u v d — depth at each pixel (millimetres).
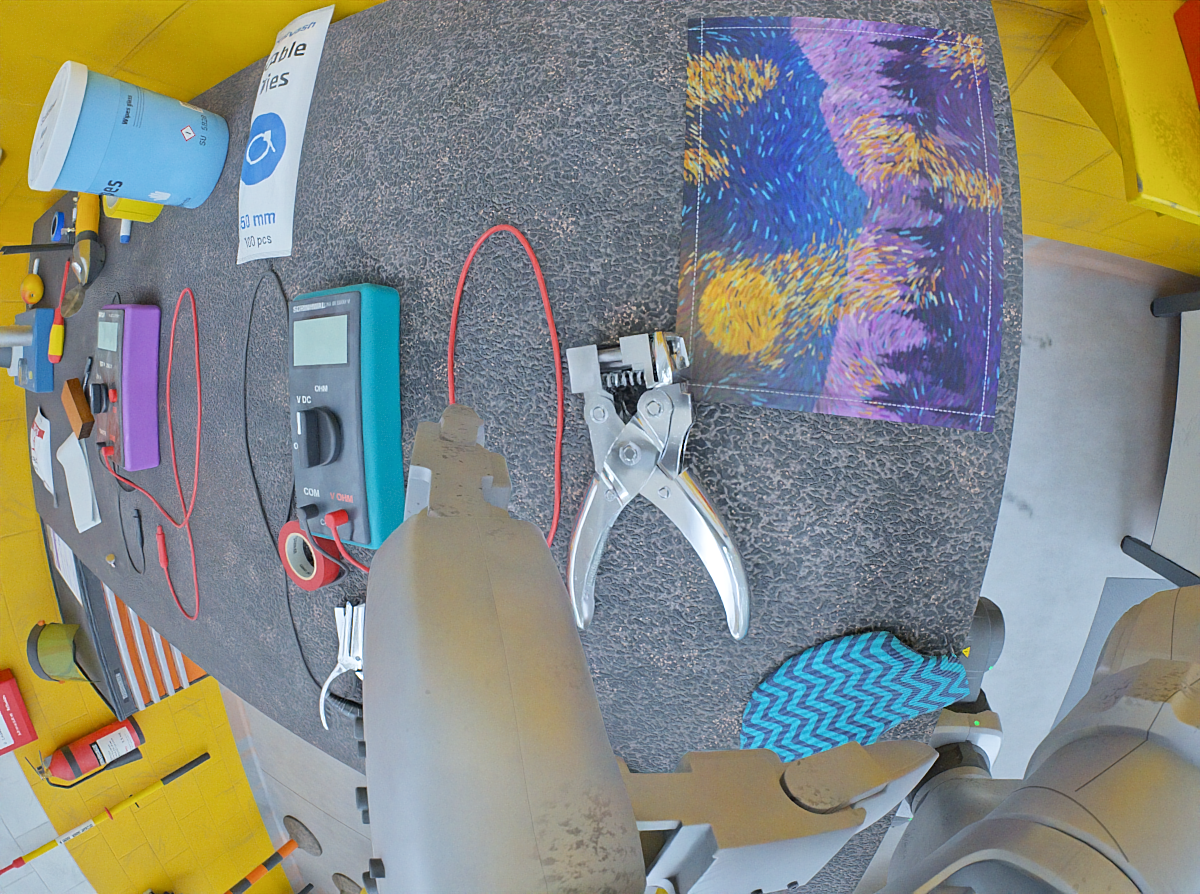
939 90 226
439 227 344
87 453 633
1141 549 759
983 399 240
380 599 85
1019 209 221
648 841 89
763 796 82
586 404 293
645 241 298
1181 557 615
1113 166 437
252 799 2035
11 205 689
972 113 221
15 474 1084
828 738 279
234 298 431
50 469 747
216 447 461
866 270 257
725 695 307
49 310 668
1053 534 918
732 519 297
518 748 63
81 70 249
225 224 432
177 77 443
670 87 282
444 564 87
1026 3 253
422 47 337
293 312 342
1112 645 96
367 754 66
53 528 795
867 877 1116
